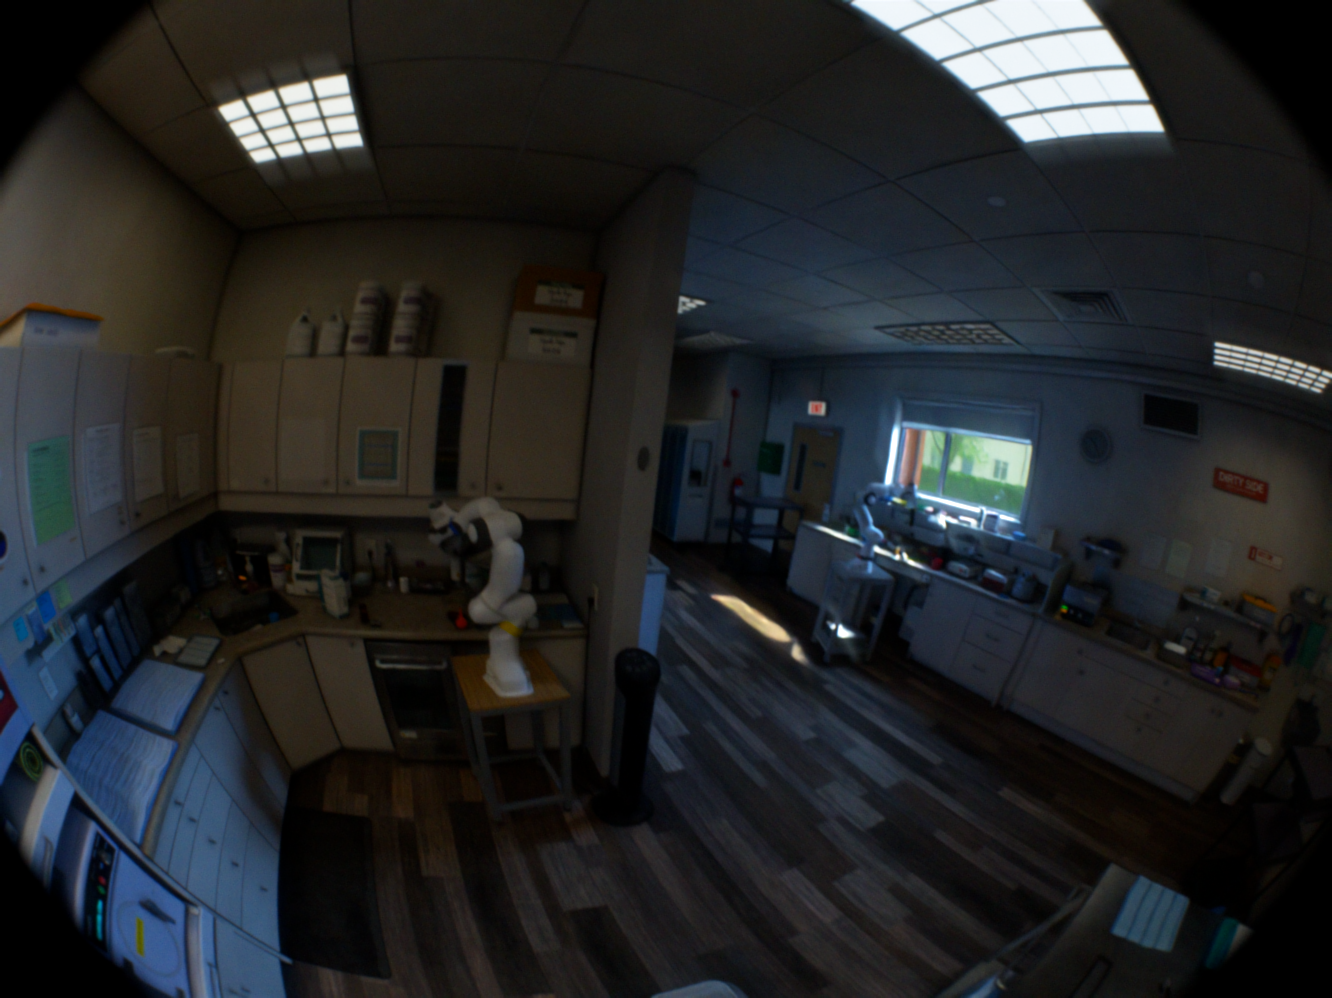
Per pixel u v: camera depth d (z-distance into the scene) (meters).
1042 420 2.935
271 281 1.522
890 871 1.272
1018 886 0.858
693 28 0.543
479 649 1.852
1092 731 1.744
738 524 5.676
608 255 2.021
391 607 1.893
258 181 0.878
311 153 0.848
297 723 1.396
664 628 4.029
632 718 1.648
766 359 6.456
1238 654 0.860
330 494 1.724
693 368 7.167
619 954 0.866
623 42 0.615
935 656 3.273
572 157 1.344
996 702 2.645
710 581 5.400
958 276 1.948
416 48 0.474
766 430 6.697
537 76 0.762
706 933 1.010
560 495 2.157
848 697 2.985
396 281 1.864
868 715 2.730
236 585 1.539
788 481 6.212
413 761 1.824
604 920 1.057
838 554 4.491
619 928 1.019
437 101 0.800
